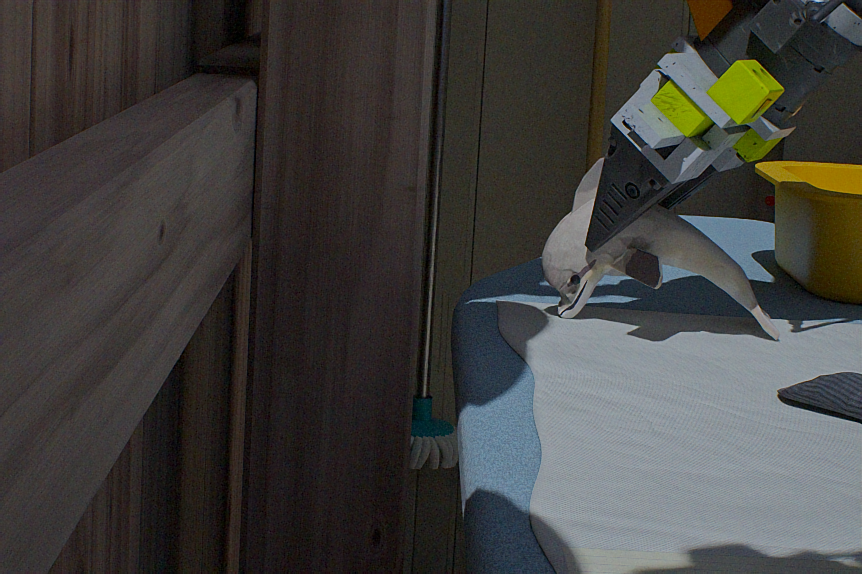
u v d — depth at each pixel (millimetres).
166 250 649
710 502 626
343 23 970
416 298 997
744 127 887
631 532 586
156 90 884
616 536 581
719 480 654
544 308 960
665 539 581
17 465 413
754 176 2948
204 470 1205
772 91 831
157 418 955
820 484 656
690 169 860
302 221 987
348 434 1006
